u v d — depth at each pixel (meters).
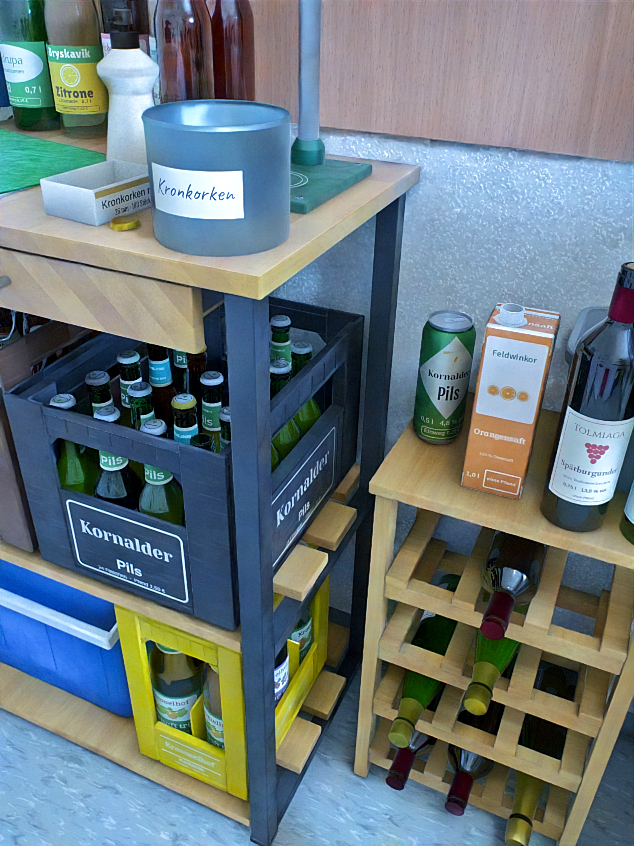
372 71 0.930
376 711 1.140
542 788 1.098
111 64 0.800
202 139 0.612
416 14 0.877
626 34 0.801
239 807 1.136
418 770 1.172
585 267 0.951
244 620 0.878
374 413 1.130
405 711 1.061
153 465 0.823
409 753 1.144
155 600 0.945
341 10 0.910
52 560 0.999
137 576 0.939
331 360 0.997
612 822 1.180
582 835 1.161
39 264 0.737
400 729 1.036
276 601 1.030
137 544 0.905
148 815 1.173
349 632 1.432
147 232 0.720
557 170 0.908
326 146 1.015
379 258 1.002
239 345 0.680
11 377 0.901
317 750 1.275
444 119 0.922
